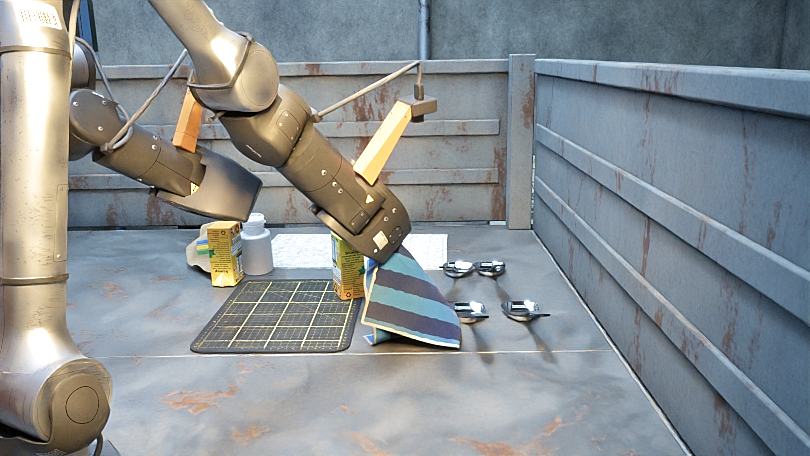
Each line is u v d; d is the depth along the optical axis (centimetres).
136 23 405.2
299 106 73.5
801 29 386.2
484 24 404.4
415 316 91.0
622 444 69.4
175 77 150.6
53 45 50.1
